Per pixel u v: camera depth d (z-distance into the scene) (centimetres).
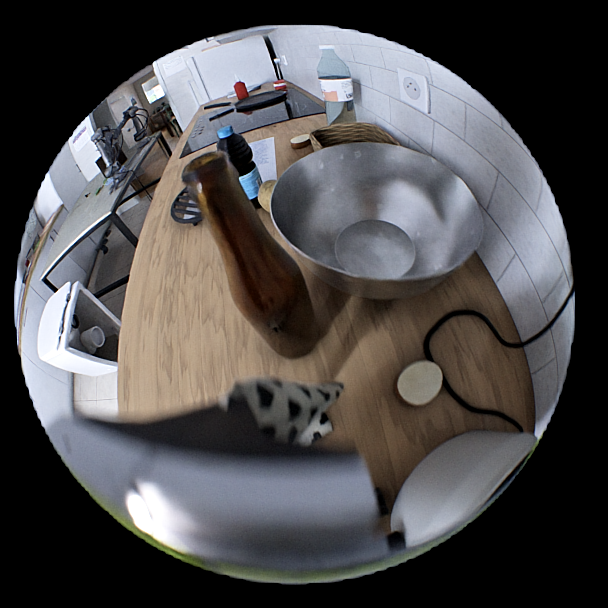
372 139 43.5
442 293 29.0
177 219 45.0
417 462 20.5
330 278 23.9
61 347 87.1
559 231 10.0
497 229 23.8
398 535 12.2
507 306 25.6
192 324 34.3
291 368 28.7
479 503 6.4
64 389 123.1
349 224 36.6
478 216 21.1
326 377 27.4
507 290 25.0
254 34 62.3
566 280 10.7
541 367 17.5
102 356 148.2
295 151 52.1
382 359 27.0
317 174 33.1
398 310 29.3
